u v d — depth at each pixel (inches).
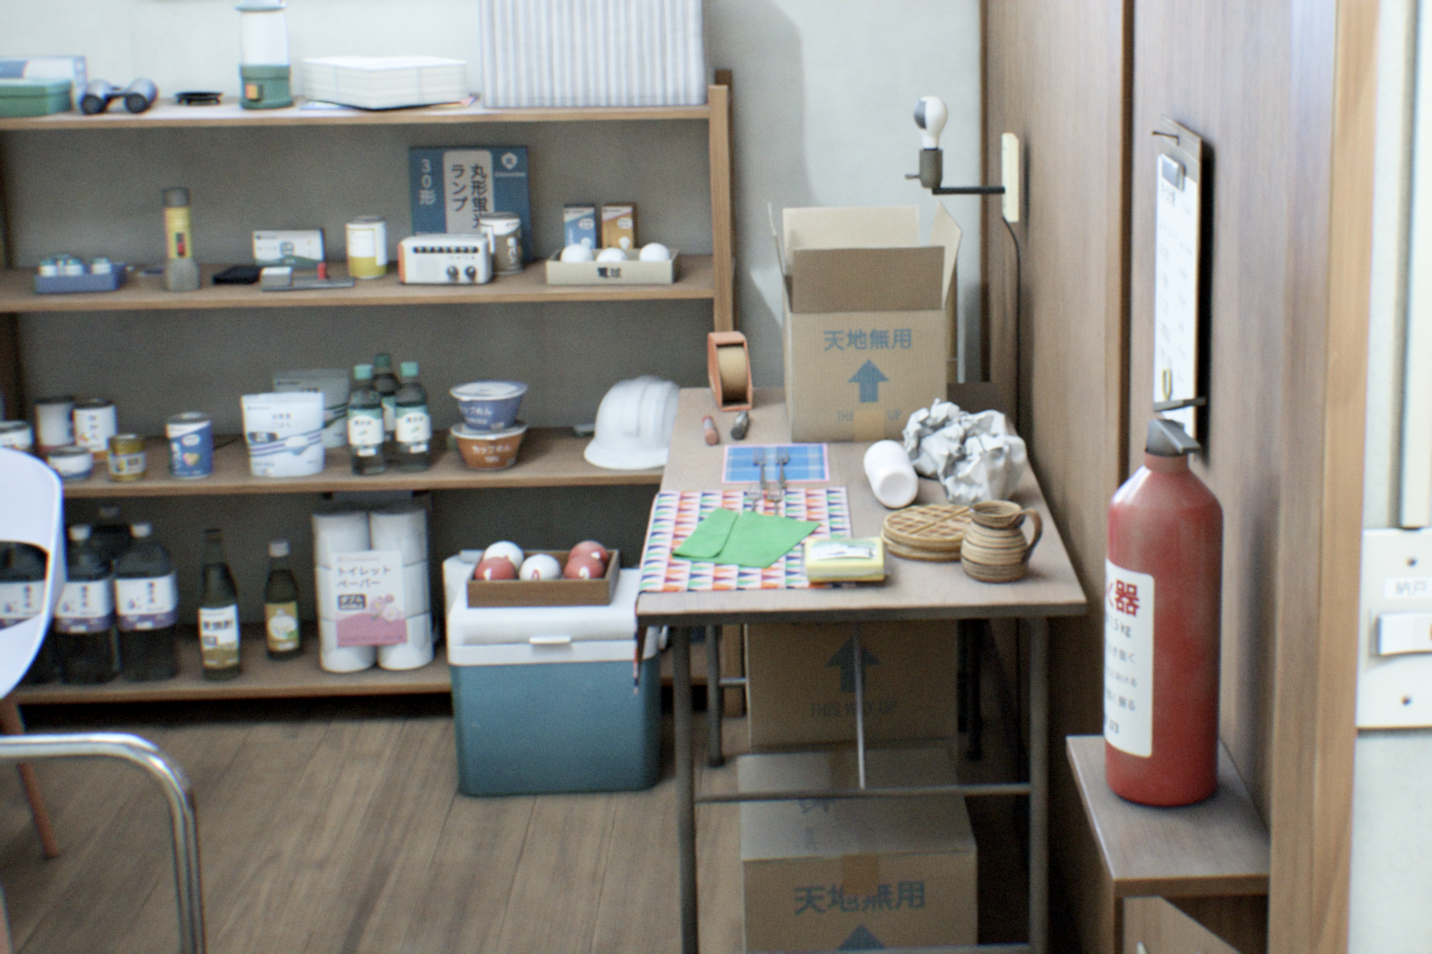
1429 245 50.14
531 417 189.71
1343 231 49.82
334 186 184.94
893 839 128.83
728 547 126.64
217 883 149.85
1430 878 53.70
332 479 173.28
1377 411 51.28
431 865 152.25
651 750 164.13
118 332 186.46
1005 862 151.79
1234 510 84.90
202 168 184.09
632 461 175.71
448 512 191.01
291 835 157.23
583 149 185.37
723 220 169.93
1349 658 51.87
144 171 183.90
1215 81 87.01
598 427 179.20
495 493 190.89
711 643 166.43
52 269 172.12
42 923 144.39
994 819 158.67
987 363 190.13
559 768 163.45
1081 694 131.71
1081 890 133.49
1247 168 81.28
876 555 121.04
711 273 177.61
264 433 173.90
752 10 183.78
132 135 183.26
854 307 148.63
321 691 175.93
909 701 143.18
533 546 192.00
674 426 155.44
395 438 178.28
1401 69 49.72
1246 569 82.86
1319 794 52.52
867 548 121.82
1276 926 56.80
